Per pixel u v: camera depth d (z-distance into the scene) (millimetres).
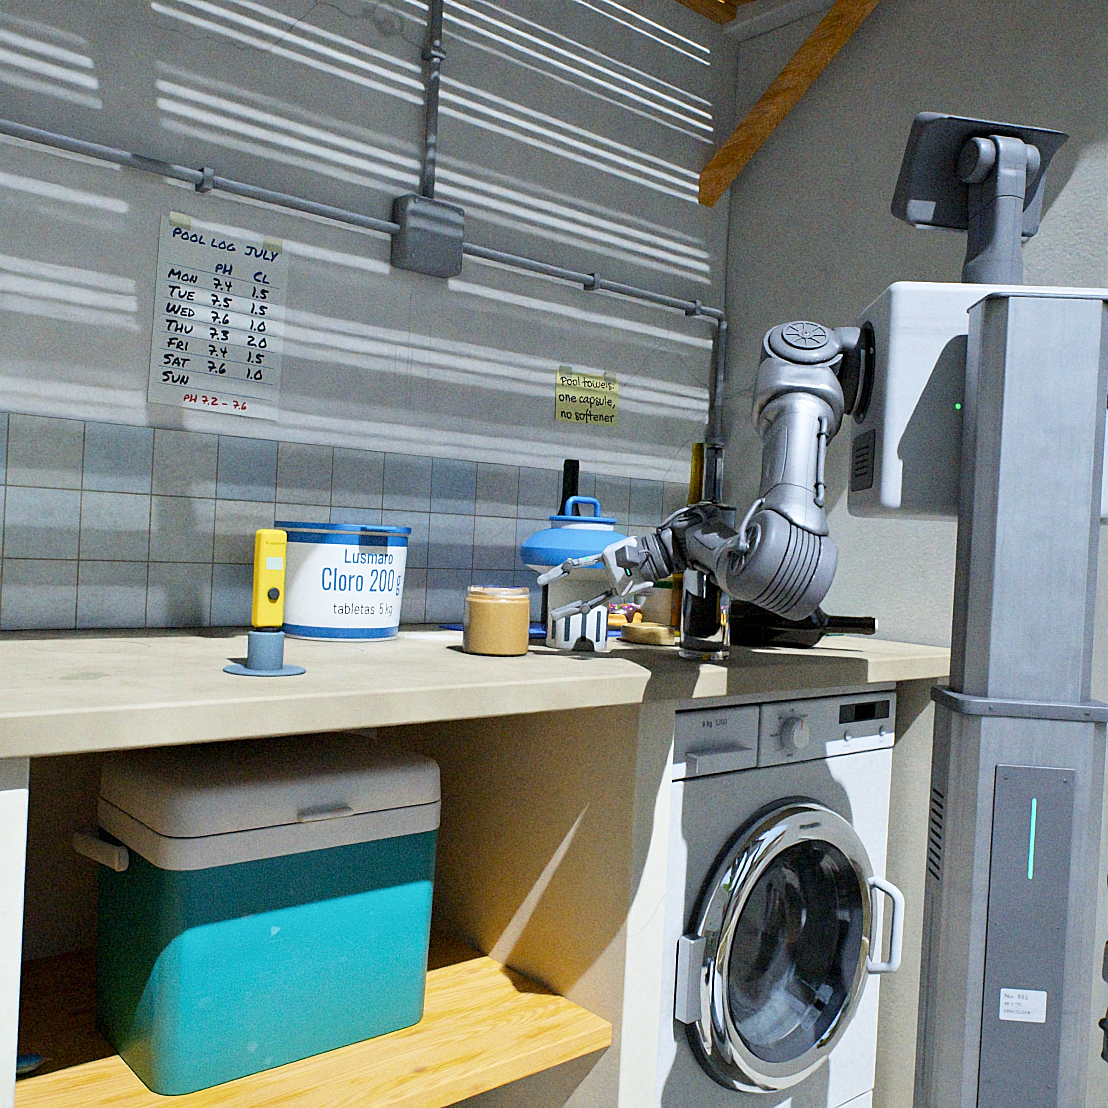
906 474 1240
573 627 1607
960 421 1236
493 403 2032
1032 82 1917
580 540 1572
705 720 1576
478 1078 1283
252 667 1195
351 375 1833
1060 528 1128
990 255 1298
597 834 1460
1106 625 1793
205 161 1654
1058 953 1115
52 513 1523
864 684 1843
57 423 1522
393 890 1354
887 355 1247
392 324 1881
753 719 1649
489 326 2018
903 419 1240
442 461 1951
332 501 1810
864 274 2166
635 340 2267
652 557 1439
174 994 1184
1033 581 1130
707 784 1591
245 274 1700
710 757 1547
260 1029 1246
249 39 1691
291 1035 1273
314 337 1785
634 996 1422
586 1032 1397
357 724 1103
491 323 2021
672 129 2313
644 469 2301
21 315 1494
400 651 1479
